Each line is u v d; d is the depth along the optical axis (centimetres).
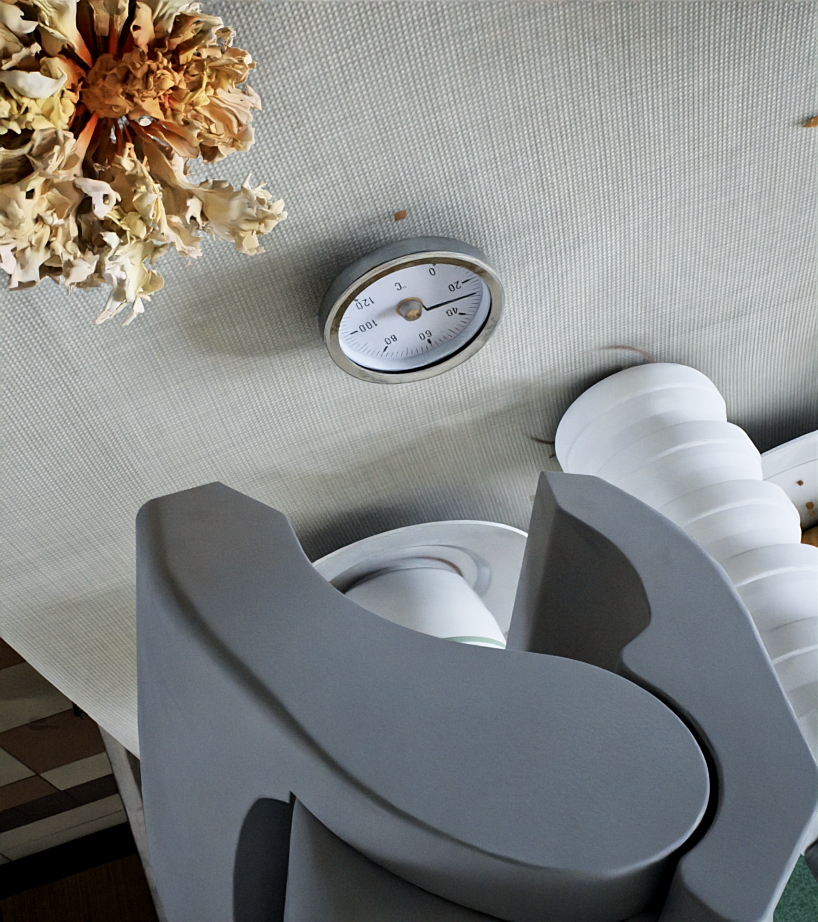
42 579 48.8
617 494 23.5
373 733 15.5
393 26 33.1
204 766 17.9
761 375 52.4
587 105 37.4
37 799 230.7
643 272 44.5
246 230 30.1
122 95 26.6
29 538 46.4
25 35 25.7
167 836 20.4
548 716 16.2
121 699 58.5
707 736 16.1
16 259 26.7
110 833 250.0
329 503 50.6
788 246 45.8
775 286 47.6
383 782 14.7
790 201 43.8
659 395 47.0
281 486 48.6
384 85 34.6
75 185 27.3
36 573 48.3
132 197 27.8
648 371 47.6
